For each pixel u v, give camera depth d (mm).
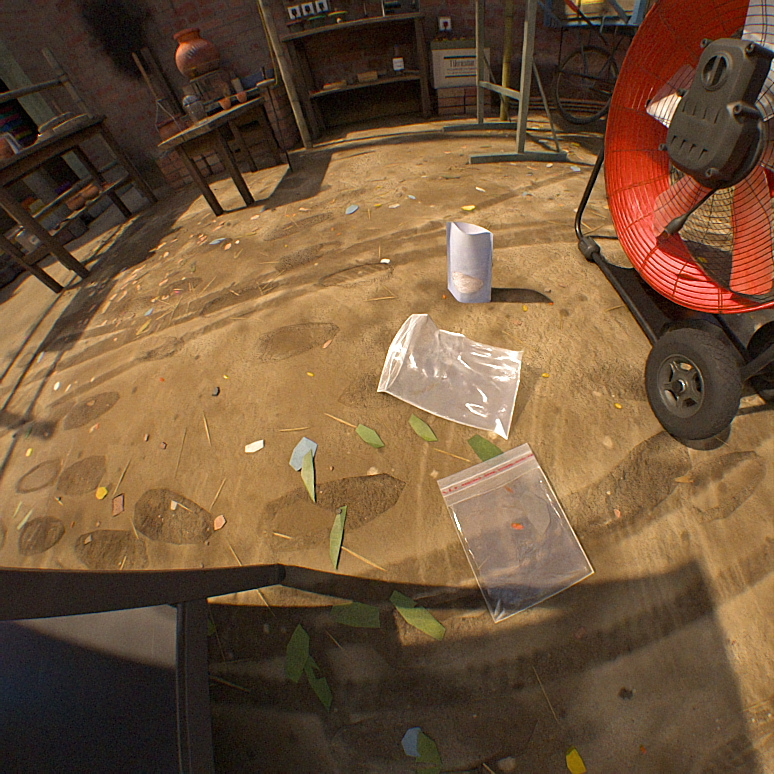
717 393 349
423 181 1154
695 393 405
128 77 1200
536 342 637
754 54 188
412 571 407
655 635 314
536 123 1766
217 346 696
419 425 544
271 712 274
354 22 1245
